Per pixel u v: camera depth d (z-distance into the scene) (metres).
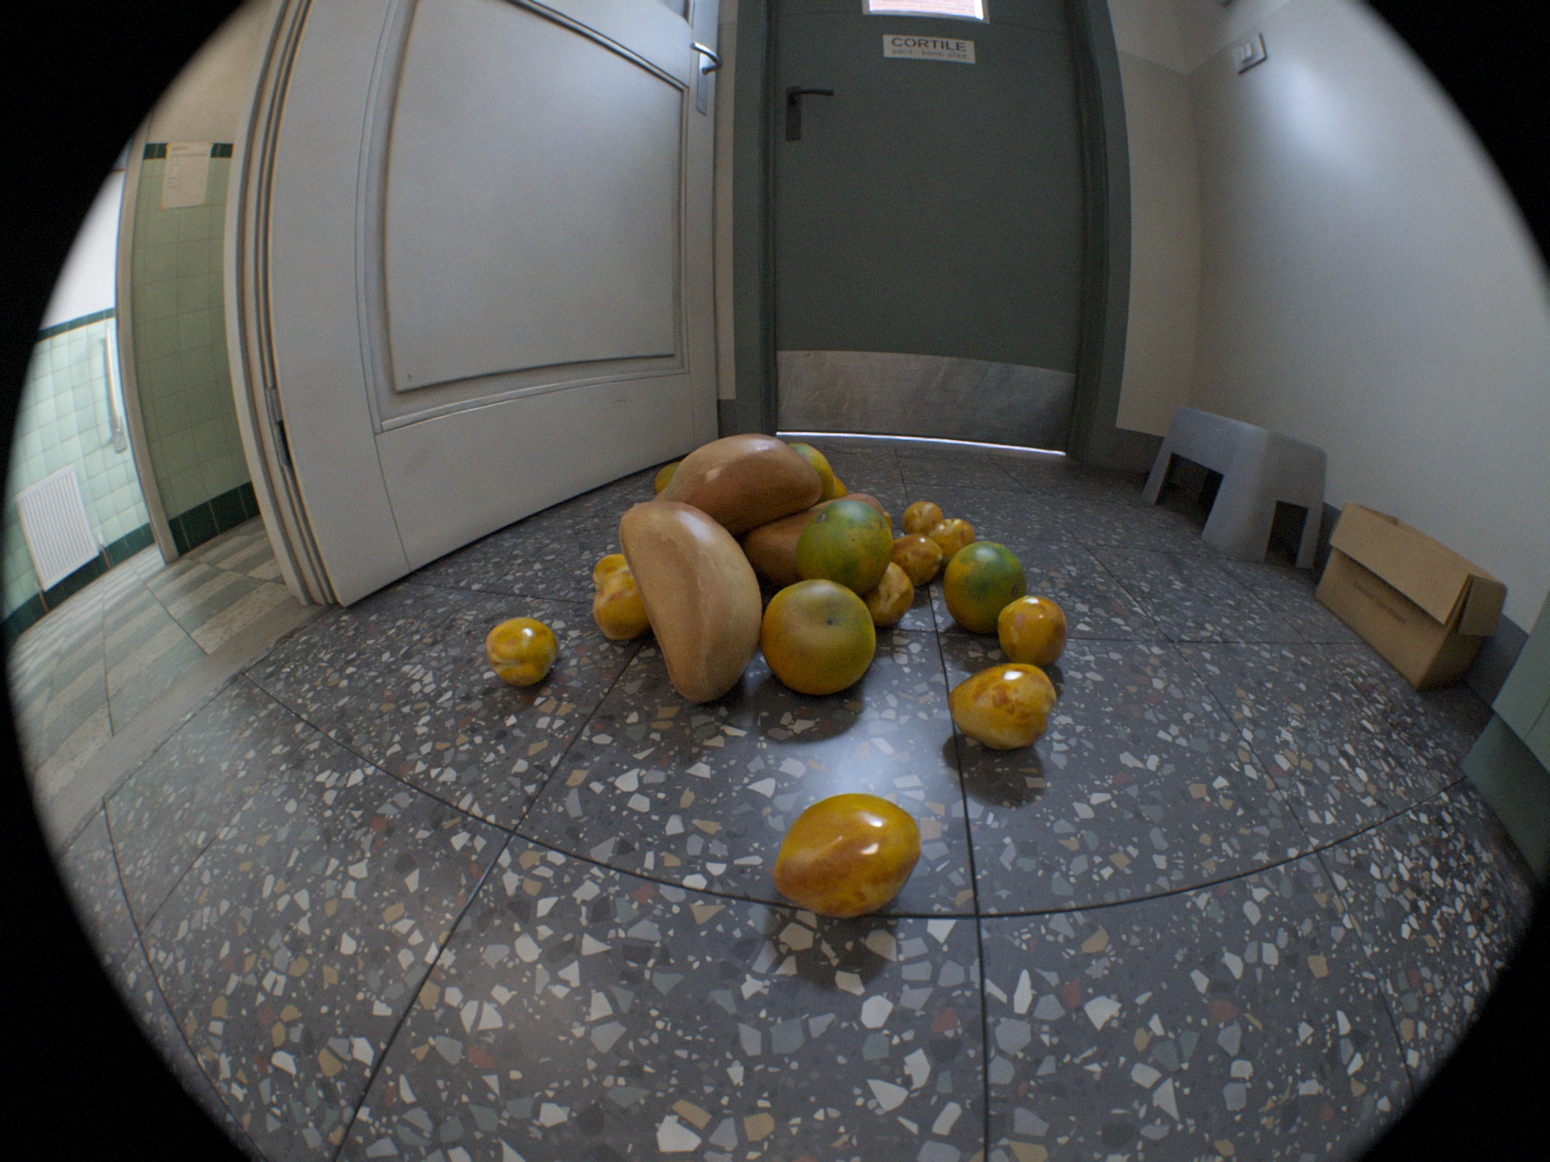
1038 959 0.142
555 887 0.174
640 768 0.252
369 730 0.242
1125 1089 0.077
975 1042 0.114
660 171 0.696
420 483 0.469
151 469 0.456
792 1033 0.124
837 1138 0.083
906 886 0.186
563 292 0.609
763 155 0.852
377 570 0.427
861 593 0.346
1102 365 0.957
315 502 0.331
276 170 0.136
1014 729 0.232
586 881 0.180
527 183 0.460
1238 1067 0.061
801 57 0.747
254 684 0.251
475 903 0.155
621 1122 0.081
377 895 0.138
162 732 0.144
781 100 0.828
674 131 0.685
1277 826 0.164
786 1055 0.115
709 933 0.164
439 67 0.229
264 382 0.264
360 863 0.150
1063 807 0.218
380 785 0.202
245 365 0.245
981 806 0.226
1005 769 0.249
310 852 0.141
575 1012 0.120
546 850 0.192
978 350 1.108
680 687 0.279
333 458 0.343
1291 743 0.217
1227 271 0.669
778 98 0.825
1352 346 0.371
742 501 0.361
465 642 0.358
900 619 0.406
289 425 0.279
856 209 0.974
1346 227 0.281
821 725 0.290
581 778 0.240
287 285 0.219
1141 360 0.937
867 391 1.209
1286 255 0.464
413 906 0.141
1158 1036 0.092
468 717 0.273
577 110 0.462
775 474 0.368
